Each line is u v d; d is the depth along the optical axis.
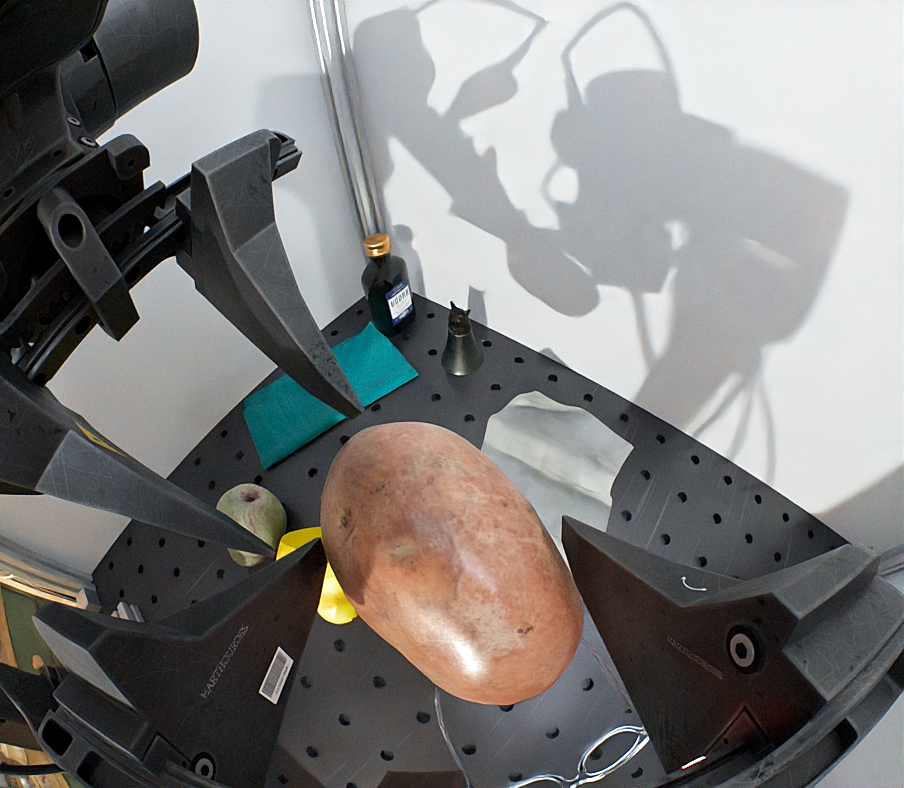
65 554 0.224
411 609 0.079
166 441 0.339
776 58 0.083
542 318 0.395
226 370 0.381
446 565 0.080
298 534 0.270
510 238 0.340
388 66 0.249
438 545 0.082
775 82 0.096
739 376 0.267
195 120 0.197
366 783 0.178
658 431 0.368
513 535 0.088
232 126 0.231
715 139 0.154
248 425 0.396
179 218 0.071
